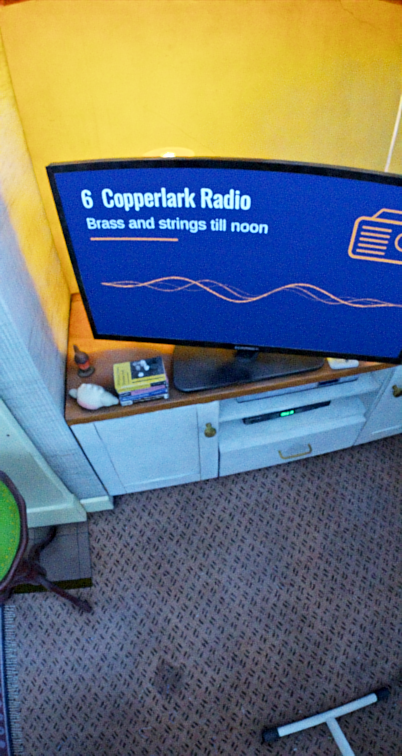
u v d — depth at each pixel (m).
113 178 0.583
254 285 0.718
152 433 0.944
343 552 1.083
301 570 1.057
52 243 0.950
